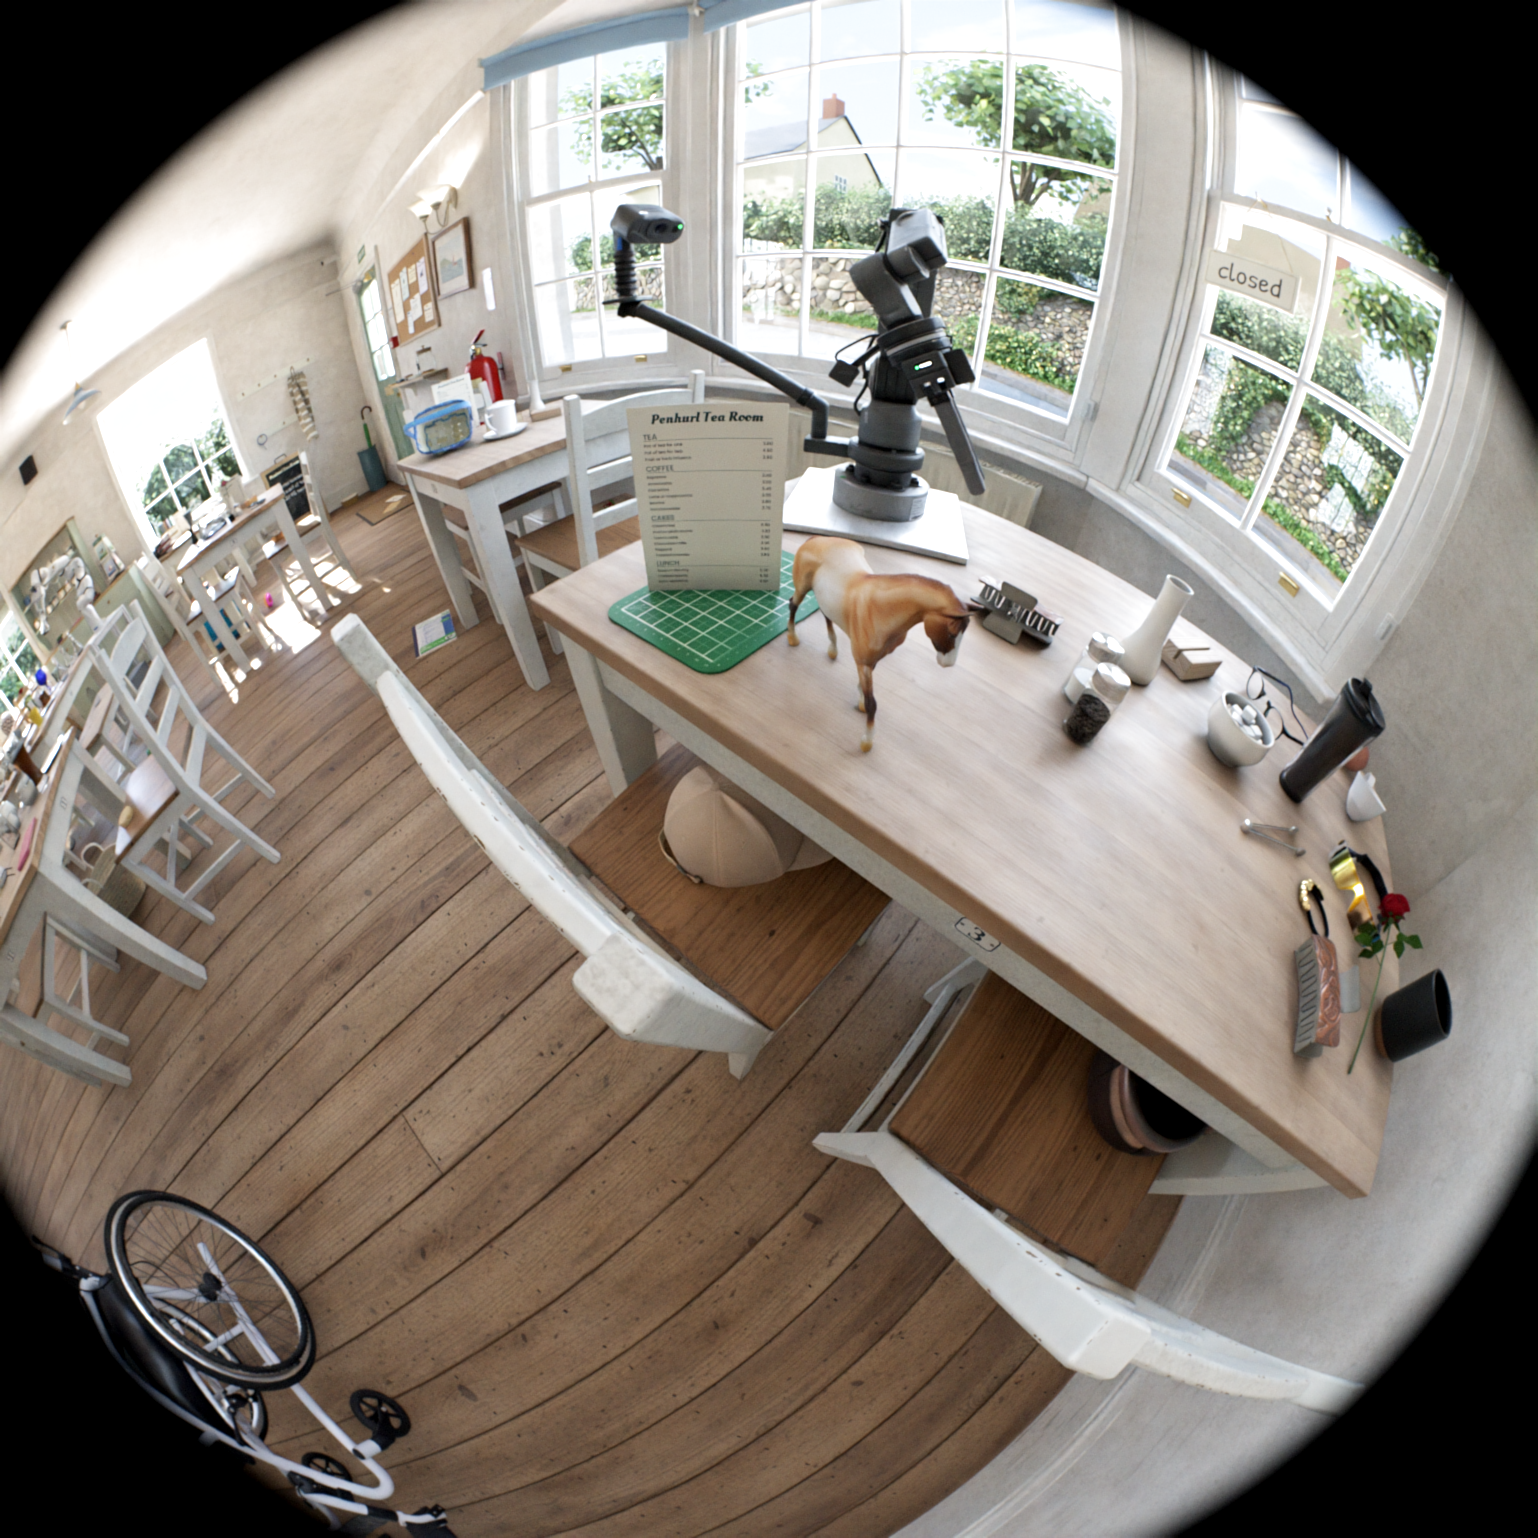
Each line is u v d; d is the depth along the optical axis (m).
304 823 1.182
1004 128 0.305
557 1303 0.554
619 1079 0.863
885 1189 0.733
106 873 0.776
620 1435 0.346
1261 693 0.445
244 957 0.892
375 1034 0.852
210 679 1.707
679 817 0.596
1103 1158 0.403
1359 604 0.367
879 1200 0.720
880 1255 0.647
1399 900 0.212
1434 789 0.304
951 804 0.364
